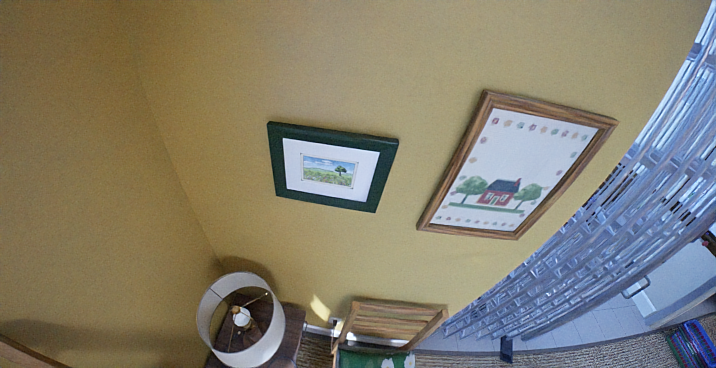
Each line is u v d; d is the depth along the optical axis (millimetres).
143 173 484
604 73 262
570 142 325
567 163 349
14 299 198
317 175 484
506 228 481
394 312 787
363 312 952
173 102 460
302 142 434
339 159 444
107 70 361
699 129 385
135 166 458
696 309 859
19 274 213
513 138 347
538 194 404
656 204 529
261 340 539
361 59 343
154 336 513
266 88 401
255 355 549
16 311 197
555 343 1104
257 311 972
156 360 509
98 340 338
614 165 337
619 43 233
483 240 526
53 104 271
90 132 344
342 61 350
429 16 290
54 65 263
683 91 255
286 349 841
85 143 336
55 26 251
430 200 469
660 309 923
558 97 303
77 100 312
